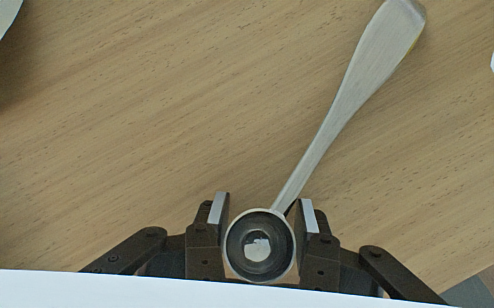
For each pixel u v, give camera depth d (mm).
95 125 212
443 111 213
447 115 213
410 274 137
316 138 195
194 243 145
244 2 219
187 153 211
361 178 210
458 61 216
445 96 214
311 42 217
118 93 214
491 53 216
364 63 200
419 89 214
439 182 209
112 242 206
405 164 210
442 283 204
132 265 132
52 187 209
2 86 214
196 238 149
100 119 212
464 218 208
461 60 216
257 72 215
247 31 217
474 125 213
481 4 219
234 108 213
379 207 208
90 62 215
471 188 209
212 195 208
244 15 218
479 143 212
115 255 135
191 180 209
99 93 214
